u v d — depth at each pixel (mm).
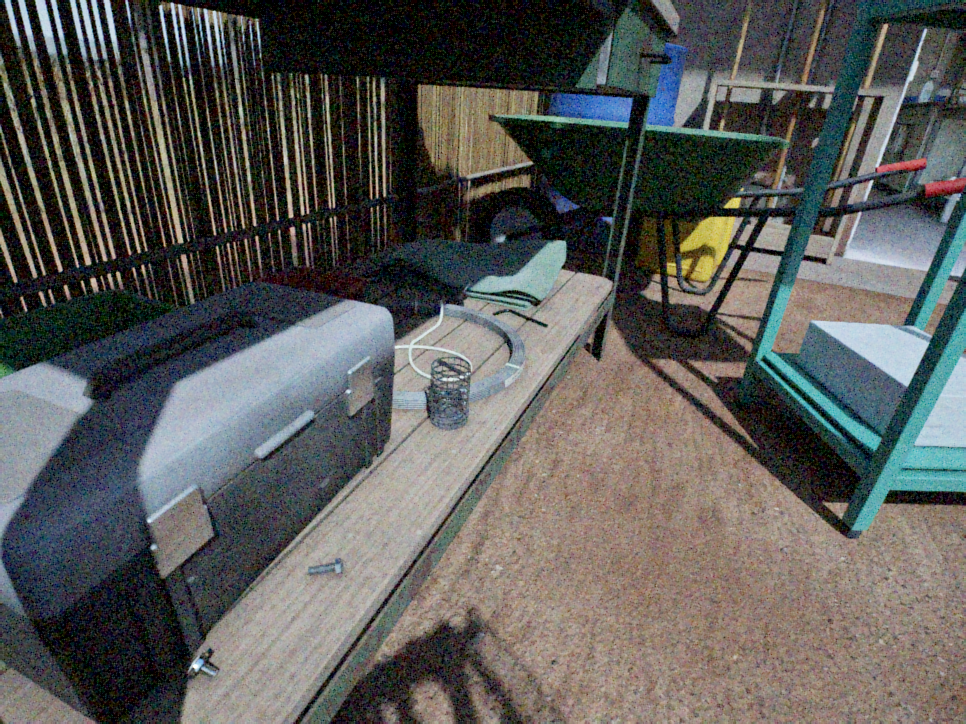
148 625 342
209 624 411
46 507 282
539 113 2554
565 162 1526
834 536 863
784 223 2749
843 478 1008
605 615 705
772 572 787
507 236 1875
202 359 446
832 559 817
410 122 1391
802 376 1062
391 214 1585
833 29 2351
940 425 832
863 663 657
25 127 695
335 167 1287
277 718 357
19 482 295
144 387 400
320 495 526
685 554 811
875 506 823
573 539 828
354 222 1419
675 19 1001
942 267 1063
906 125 5522
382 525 528
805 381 1043
